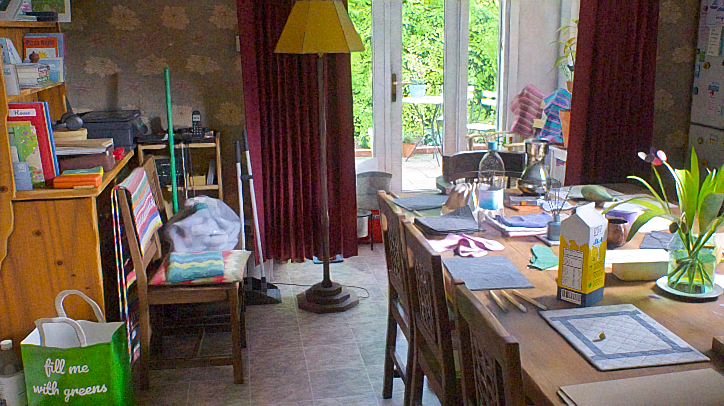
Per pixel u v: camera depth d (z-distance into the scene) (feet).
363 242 16.510
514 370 4.686
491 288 6.667
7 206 8.881
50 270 9.222
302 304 12.702
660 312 6.099
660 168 15.026
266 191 13.408
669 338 5.556
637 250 7.049
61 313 9.219
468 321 5.536
